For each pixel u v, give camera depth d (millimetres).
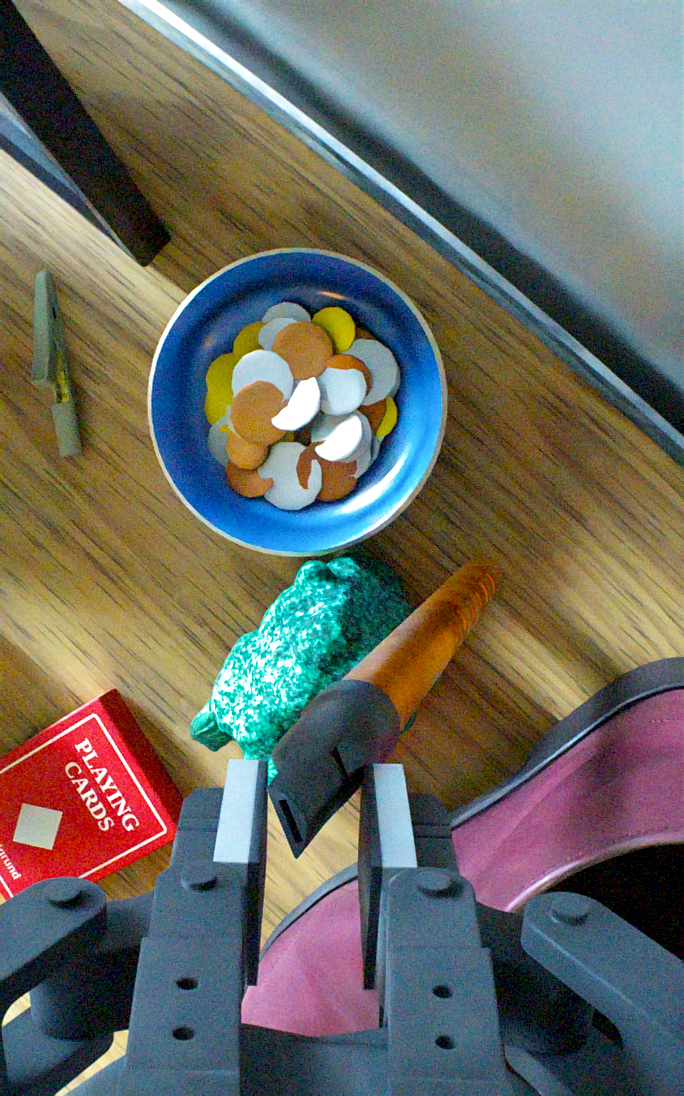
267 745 422
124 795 483
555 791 316
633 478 415
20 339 474
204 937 151
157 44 430
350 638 397
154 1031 126
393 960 138
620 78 129
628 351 569
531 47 149
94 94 442
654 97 126
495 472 430
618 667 431
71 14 437
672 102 122
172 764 495
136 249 429
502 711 448
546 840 283
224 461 447
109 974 158
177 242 446
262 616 469
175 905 158
